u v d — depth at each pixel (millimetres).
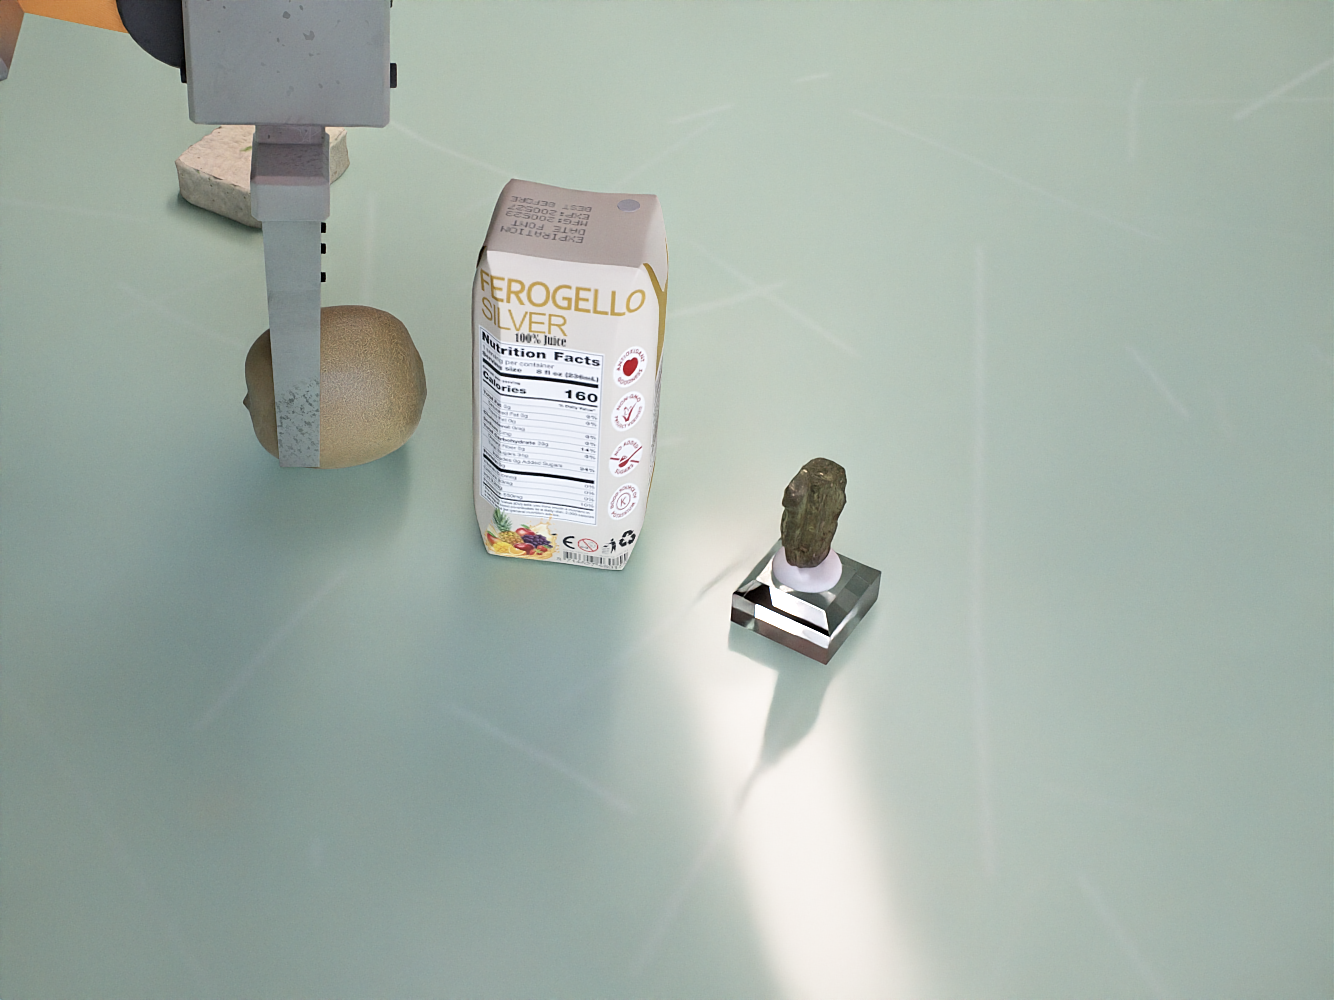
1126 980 463
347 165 693
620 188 691
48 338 623
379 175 693
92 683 520
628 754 508
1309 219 689
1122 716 522
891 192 694
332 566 554
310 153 488
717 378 618
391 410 560
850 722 518
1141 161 712
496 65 747
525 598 547
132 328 628
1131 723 520
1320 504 583
